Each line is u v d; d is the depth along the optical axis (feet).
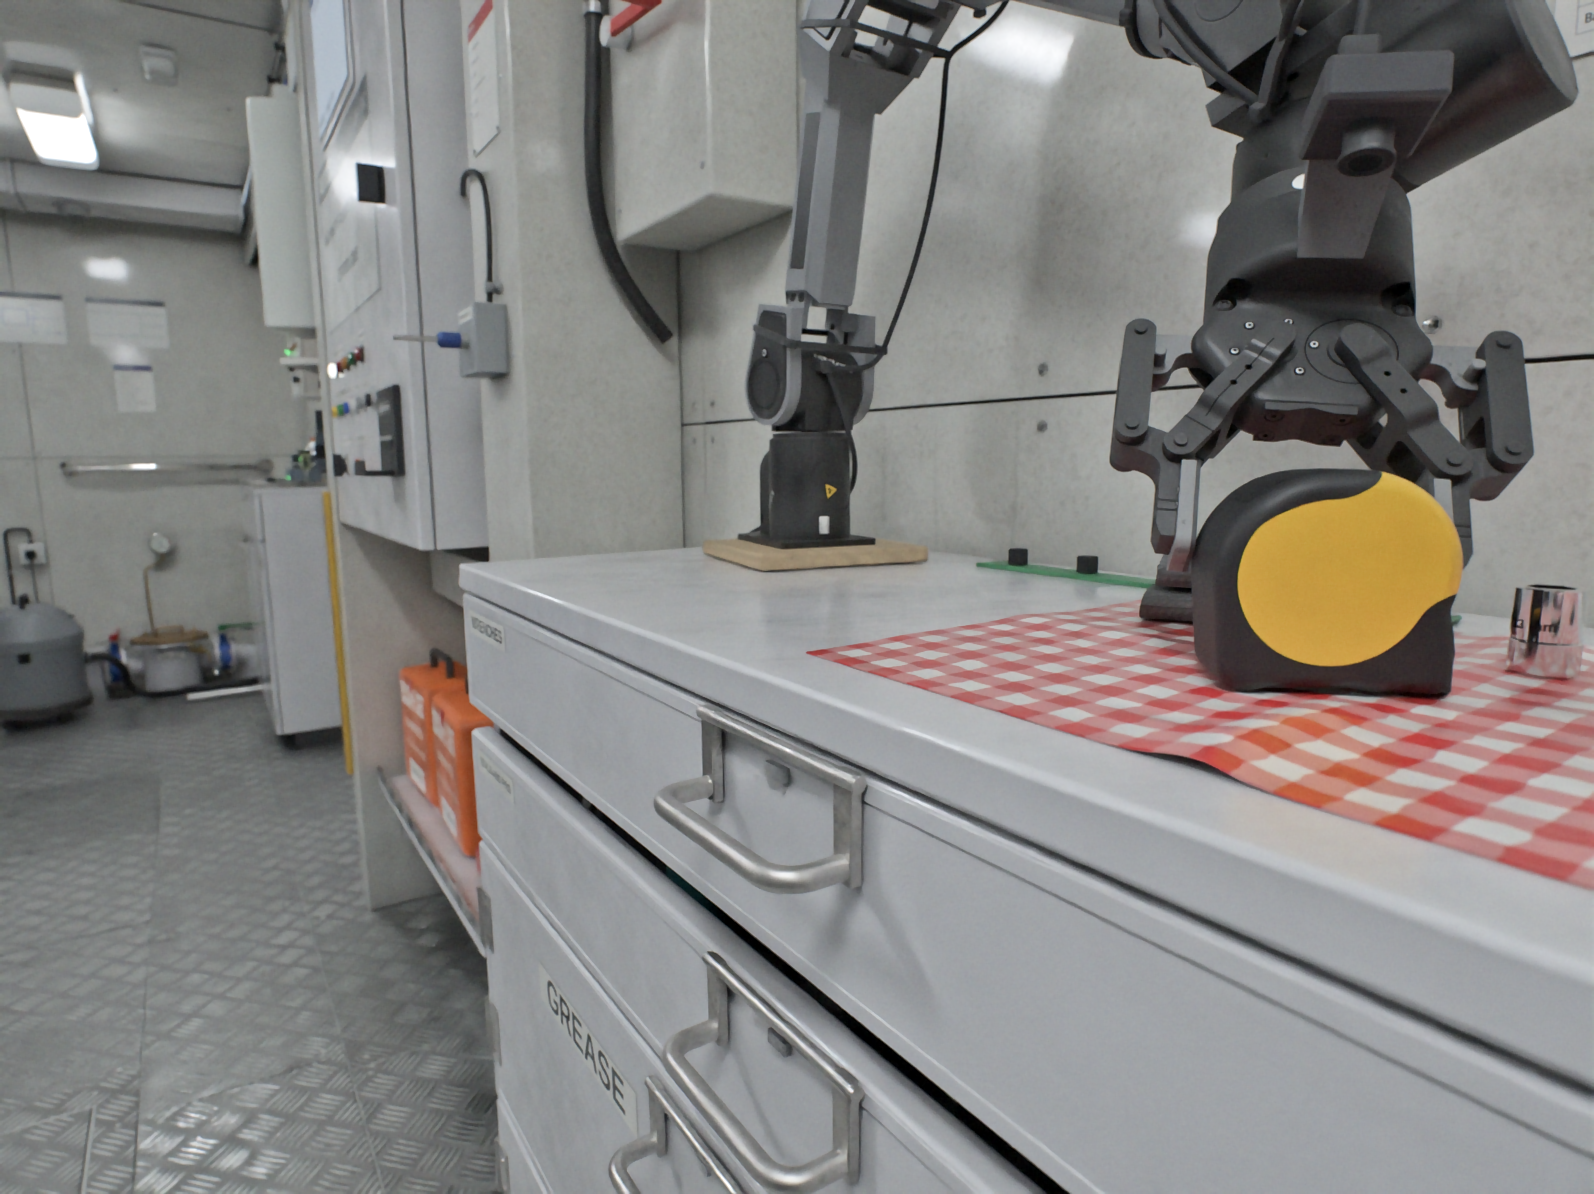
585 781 1.719
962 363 2.440
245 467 14.533
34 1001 5.573
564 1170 2.087
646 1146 1.523
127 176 12.206
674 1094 1.493
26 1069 4.937
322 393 6.257
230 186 12.858
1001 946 0.827
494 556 3.981
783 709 1.093
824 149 2.089
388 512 4.673
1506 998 0.491
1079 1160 0.770
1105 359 2.063
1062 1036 0.774
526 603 1.904
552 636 1.802
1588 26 1.306
